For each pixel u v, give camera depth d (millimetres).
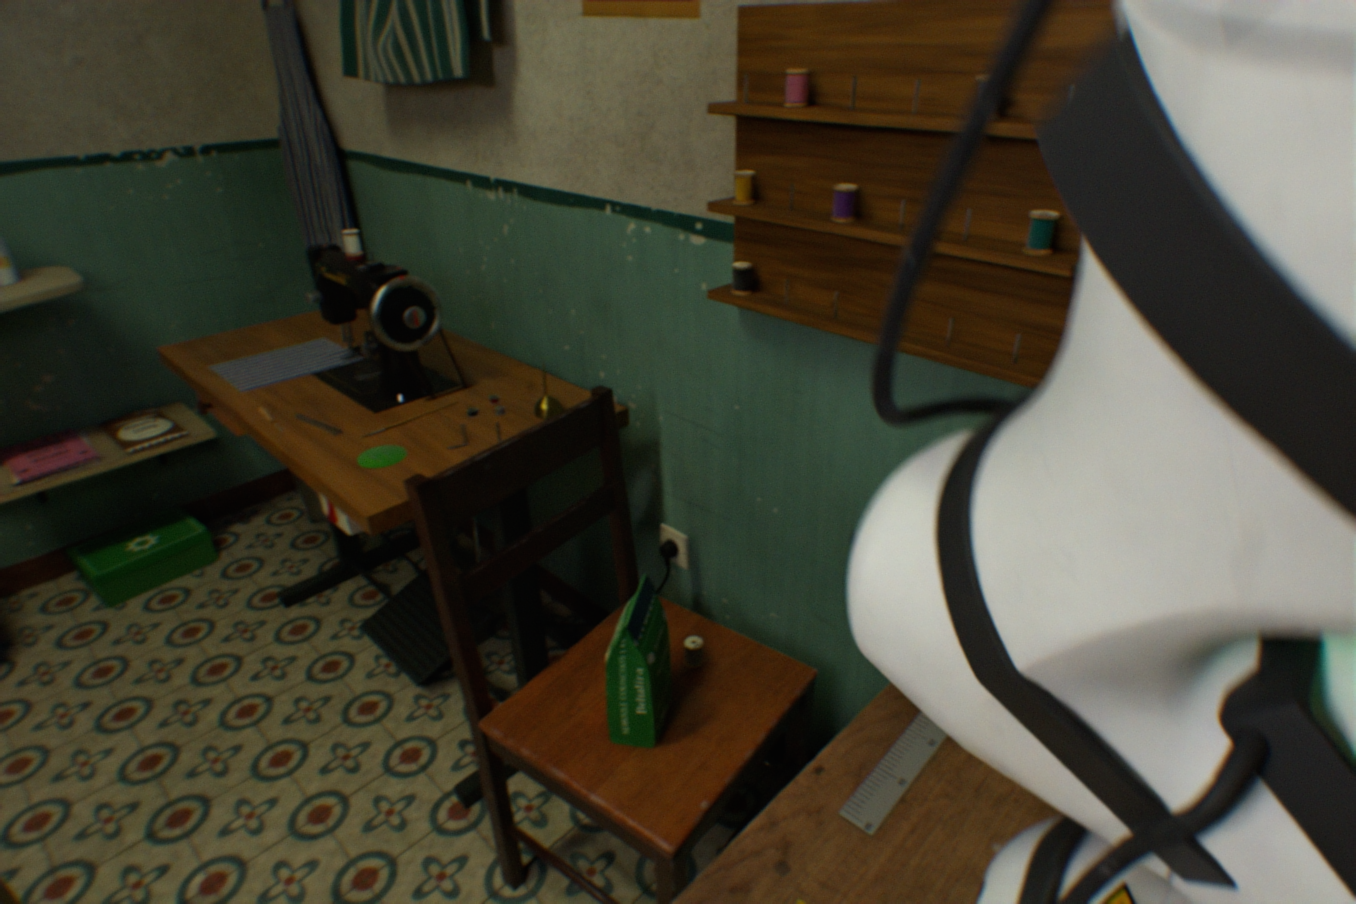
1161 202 103
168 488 2393
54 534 2215
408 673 1824
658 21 1190
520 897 1413
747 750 1147
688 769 1118
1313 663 168
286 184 2351
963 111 911
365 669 1924
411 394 1505
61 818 1560
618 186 1384
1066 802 216
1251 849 177
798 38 1023
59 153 1951
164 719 1785
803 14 1006
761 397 1326
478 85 1561
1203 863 184
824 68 1013
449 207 1805
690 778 1105
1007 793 583
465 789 1569
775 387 1295
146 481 2342
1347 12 77
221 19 2101
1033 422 183
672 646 1343
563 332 1666
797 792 585
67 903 1407
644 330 1477
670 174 1286
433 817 1558
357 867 1468
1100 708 187
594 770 1117
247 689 1866
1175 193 101
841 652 1418
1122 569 148
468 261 1833
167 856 1487
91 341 2128
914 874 527
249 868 1464
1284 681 166
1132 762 190
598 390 1298
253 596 2177
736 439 1408
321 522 2507
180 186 2158
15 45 1831
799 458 1315
